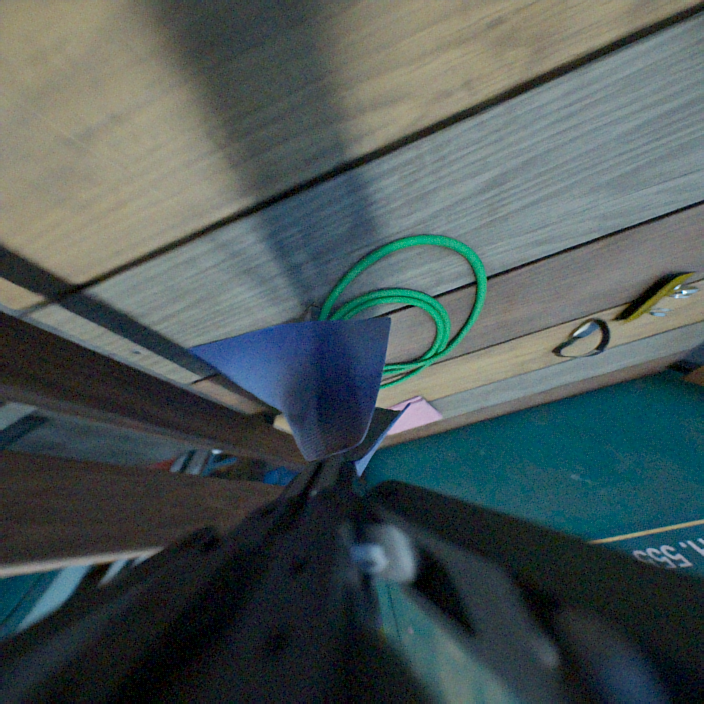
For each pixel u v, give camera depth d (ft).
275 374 0.658
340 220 0.430
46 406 0.360
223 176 0.352
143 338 0.558
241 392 0.809
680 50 0.334
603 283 0.701
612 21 0.301
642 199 0.507
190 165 0.336
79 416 0.395
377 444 0.339
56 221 0.358
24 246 0.376
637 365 1.297
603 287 0.715
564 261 0.605
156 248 0.415
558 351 0.976
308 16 0.259
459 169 0.400
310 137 0.336
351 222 0.436
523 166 0.414
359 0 0.257
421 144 0.365
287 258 0.468
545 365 1.080
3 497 0.271
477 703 0.742
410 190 0.412
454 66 0.307
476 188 0.429
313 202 0.400
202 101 0.292
